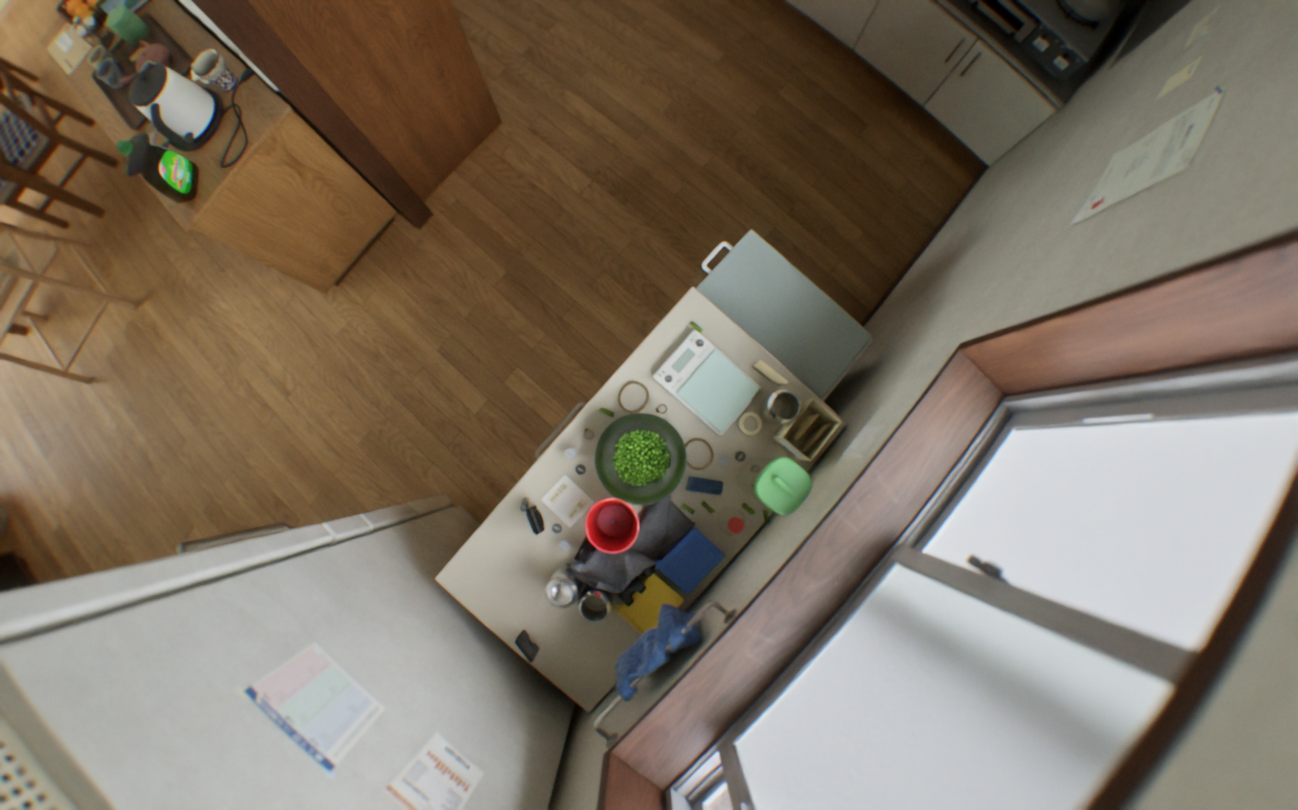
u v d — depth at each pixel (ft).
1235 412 1.648
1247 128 1.785
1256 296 1.436
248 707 2.118
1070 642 1.648
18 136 5.915
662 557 4.306
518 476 7.215
